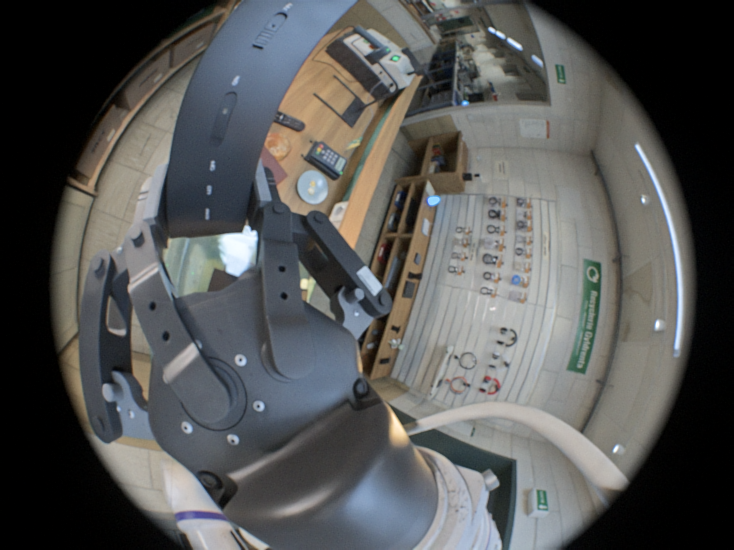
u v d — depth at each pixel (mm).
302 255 88
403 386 1898
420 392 1739
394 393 1723
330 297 92
